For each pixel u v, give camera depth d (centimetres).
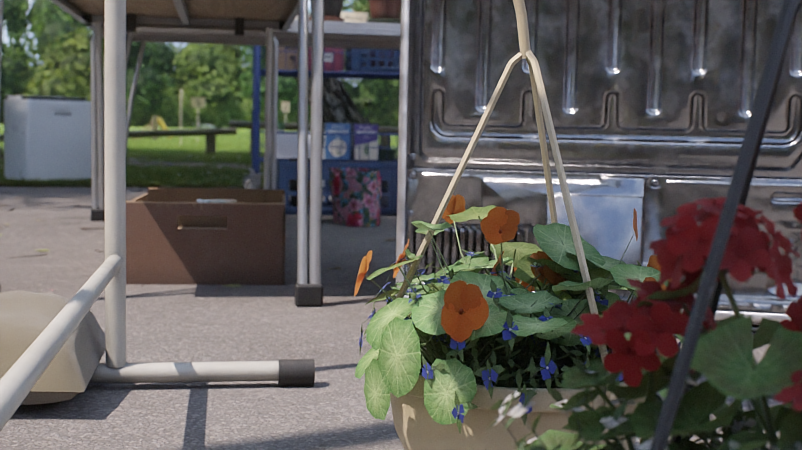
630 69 168.9
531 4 172.2
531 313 81.1
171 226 217.4
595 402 80.8
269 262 220.4
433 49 175.8
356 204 353.6
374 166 405.0
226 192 267.0
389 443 111.2
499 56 173.2
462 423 82.2
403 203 177.8
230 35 398.8
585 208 171.0
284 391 132.2
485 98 175.0
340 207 360.3
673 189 169.7
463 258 96.8
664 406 41.9
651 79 169.1
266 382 136.6
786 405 56.3
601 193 171.1
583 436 47.9
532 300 81.8
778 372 42.3
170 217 217.2
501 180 174.5
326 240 310.7
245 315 184.8
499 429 81.2
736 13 164.8
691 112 168.2
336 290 215.5
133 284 217.5
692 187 169.0
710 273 42.8
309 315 186.2
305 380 133.8
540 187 173.1
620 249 170.4
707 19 166.1
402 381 81.0
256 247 219.8
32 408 121.4
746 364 43.4
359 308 194.5
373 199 354.9
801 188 165.3
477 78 174.4
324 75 540.8
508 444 81.4
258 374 132.9
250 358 150.6
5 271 232.1
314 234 194.6
